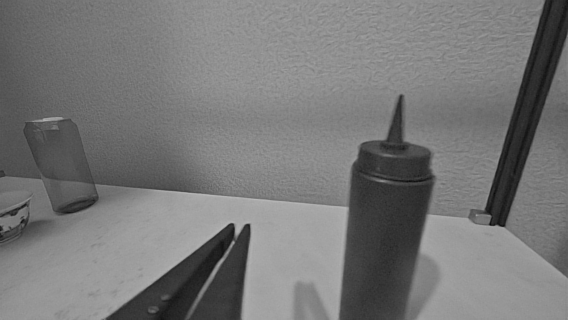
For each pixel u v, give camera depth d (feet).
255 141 1.677
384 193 0.428
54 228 1.143
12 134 2.314
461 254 0.903
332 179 1.621
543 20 0.851
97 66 1.815
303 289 0.761
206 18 1.494
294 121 1.560
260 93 1.559
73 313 0.696
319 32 1.358
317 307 0.697
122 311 0.247
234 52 1.517
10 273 0.859
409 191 0.413
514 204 1.384
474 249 0.929
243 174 1.789
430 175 0.430
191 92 1.683
